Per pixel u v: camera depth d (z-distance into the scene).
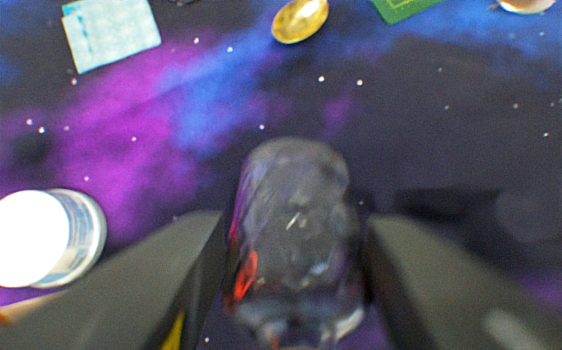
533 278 0.283
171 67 0.348
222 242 0.106
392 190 0.307
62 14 0.370
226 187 0.312
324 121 0.327
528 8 0.343
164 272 0.071
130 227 0.305
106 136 0.329
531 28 0.348
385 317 0.082
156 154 0.323
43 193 0.268
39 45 0.360
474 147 0.315
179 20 0.363
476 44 0.345
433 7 0.358
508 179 0.306
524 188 0.304
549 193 0.302
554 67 0.335
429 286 0.065
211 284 0.092
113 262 0.076
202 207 0.308
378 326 0.277
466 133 0.319
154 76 0.346
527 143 0.315
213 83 0.342
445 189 0.305
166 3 0.370
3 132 0.334
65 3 0.374
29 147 0.329
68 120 0.335
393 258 0.076
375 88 0.335
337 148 0.319
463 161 0.312
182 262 0.075
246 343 0.276
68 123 0.334
